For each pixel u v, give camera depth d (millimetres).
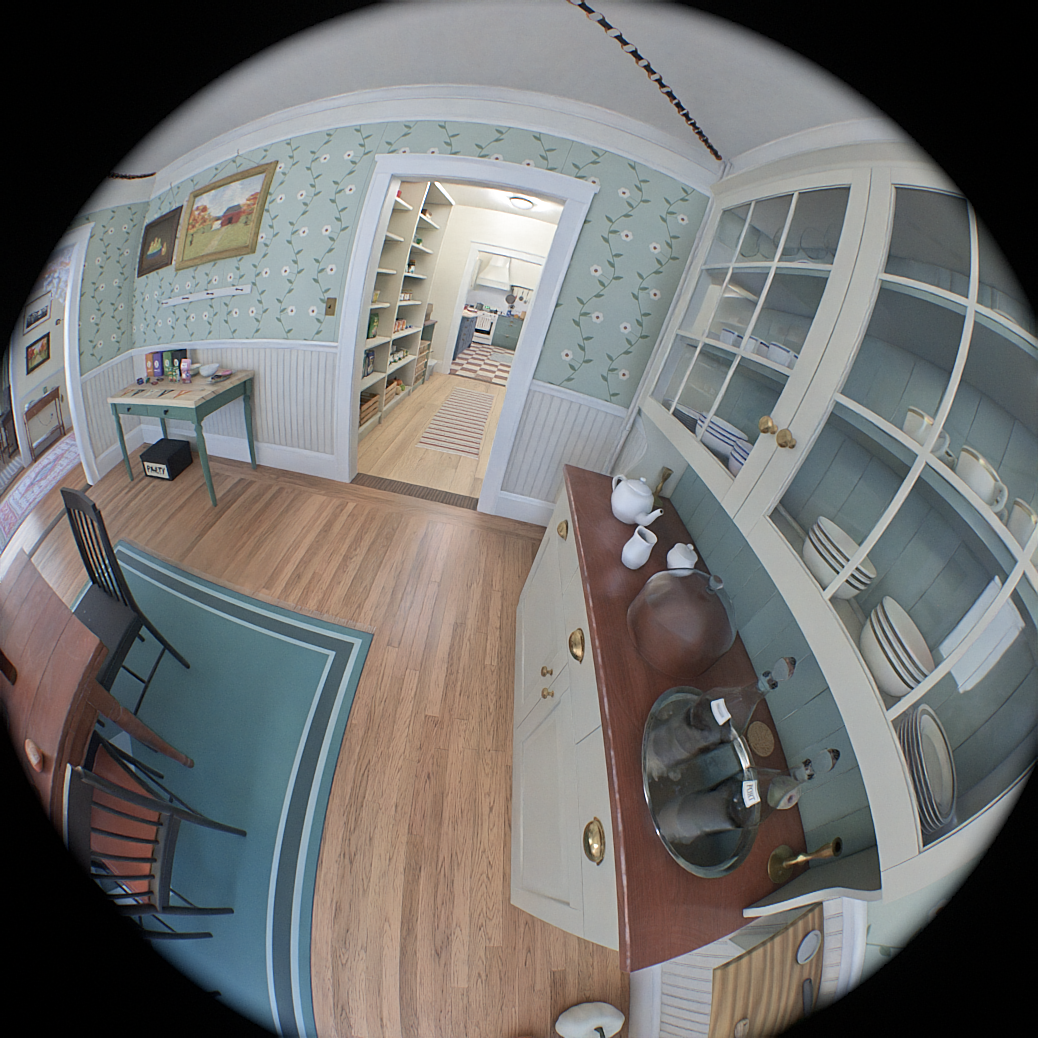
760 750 528
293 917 409
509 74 482
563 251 1347
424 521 2138
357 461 2448
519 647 1485
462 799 1006
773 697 627
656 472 1273
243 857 500
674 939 223
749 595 810
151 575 1087
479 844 881
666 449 1209
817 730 470
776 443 482
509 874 809
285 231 1089
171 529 1352
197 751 699
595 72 397
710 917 249
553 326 1633
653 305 1524
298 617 1347
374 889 633
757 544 502
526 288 7636
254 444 1970
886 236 149
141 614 637
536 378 1825
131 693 651
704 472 693
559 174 1037
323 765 922
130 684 673
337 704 1127
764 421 479
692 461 746
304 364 1671
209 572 1299
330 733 1027
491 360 6636
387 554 1833
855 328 285
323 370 1713
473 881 760
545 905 507
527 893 619
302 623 1333
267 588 1393
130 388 1090
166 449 1558
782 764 507
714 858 343
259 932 278
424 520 2146
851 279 262
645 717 561
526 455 2132
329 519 1894
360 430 2577
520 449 2106
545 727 912
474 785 1062
